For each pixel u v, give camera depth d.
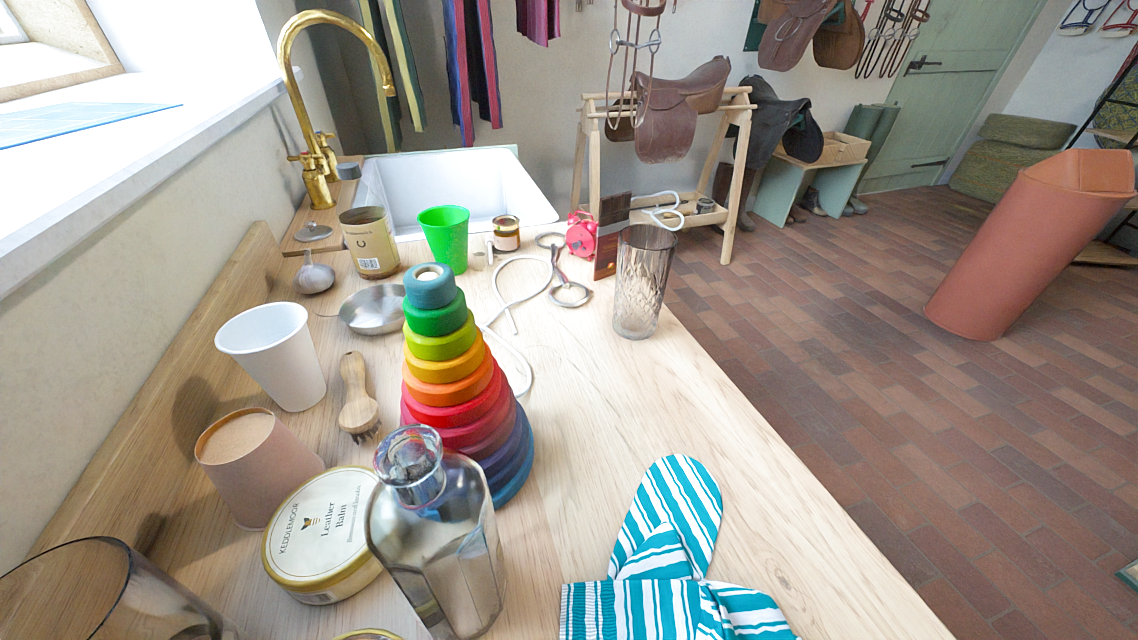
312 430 0.436
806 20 1.940
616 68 2.222
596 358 0.532
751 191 3.049
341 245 0.765
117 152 0.414
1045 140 2.987
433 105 2.049
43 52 0.742
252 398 0.470
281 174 0.841
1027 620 1.042
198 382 0.435
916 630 0.302
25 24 0.749
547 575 0.328
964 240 2.790
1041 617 1.047
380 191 1.204
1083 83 2.962
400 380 0.496
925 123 3.201
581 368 0.517
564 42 2.068
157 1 0.828
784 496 0.384
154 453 0.360
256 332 0.436
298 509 0.327
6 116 0.521
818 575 0.331
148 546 0.337
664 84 1.901
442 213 0.676
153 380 0.386
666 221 2.223
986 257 1.789
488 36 1.294
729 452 0.421
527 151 2.338
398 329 0.571
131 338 0.386
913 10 2.539
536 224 0.859
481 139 2.219
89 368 0.338
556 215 0.896
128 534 0.321
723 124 2.247
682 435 0.438
